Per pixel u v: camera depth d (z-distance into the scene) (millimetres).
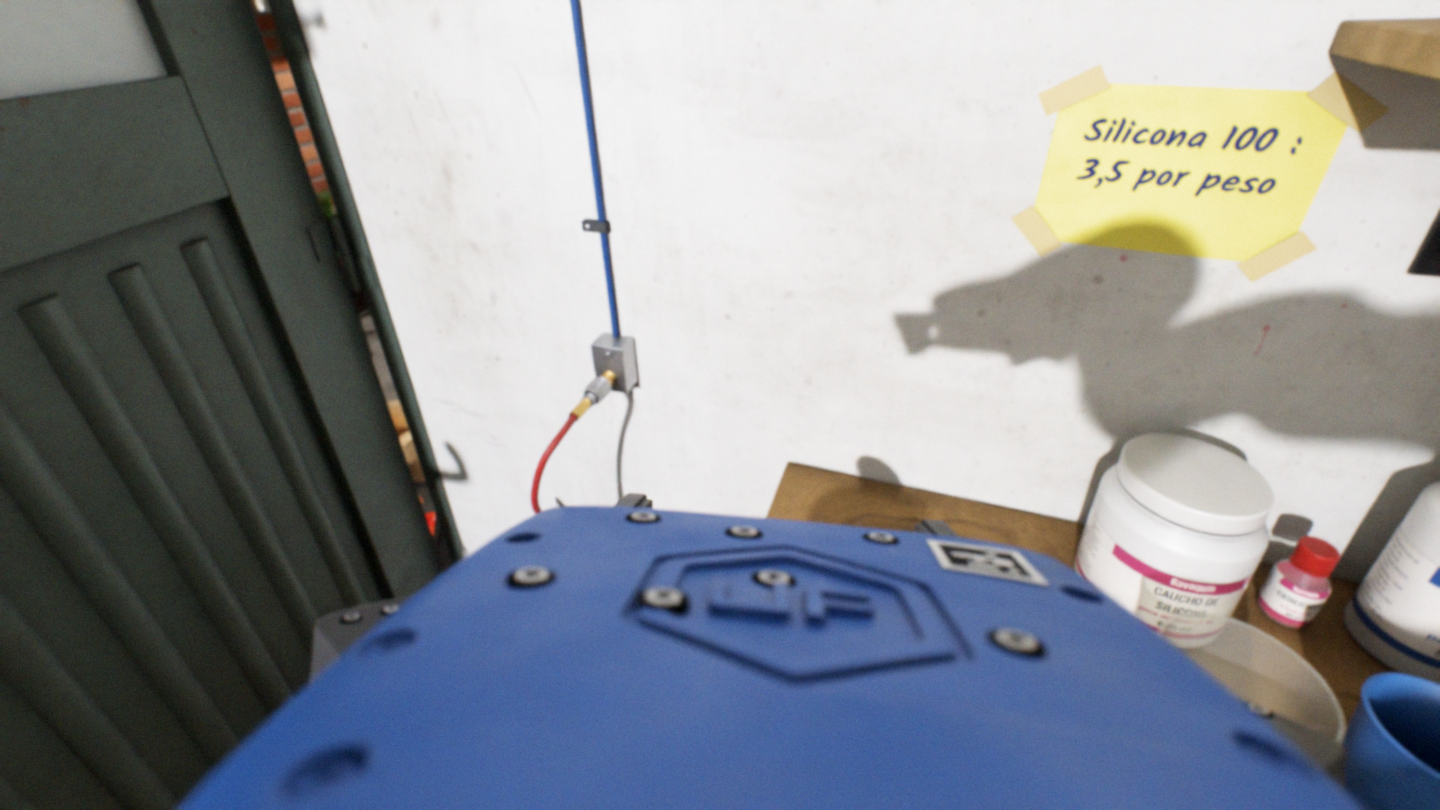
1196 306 492
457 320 802
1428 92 391
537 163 650
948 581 87
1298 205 439
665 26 540
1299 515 537
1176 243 476
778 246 596
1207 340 500
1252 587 540
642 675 57
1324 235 442
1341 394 484
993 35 459
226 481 702
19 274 521
